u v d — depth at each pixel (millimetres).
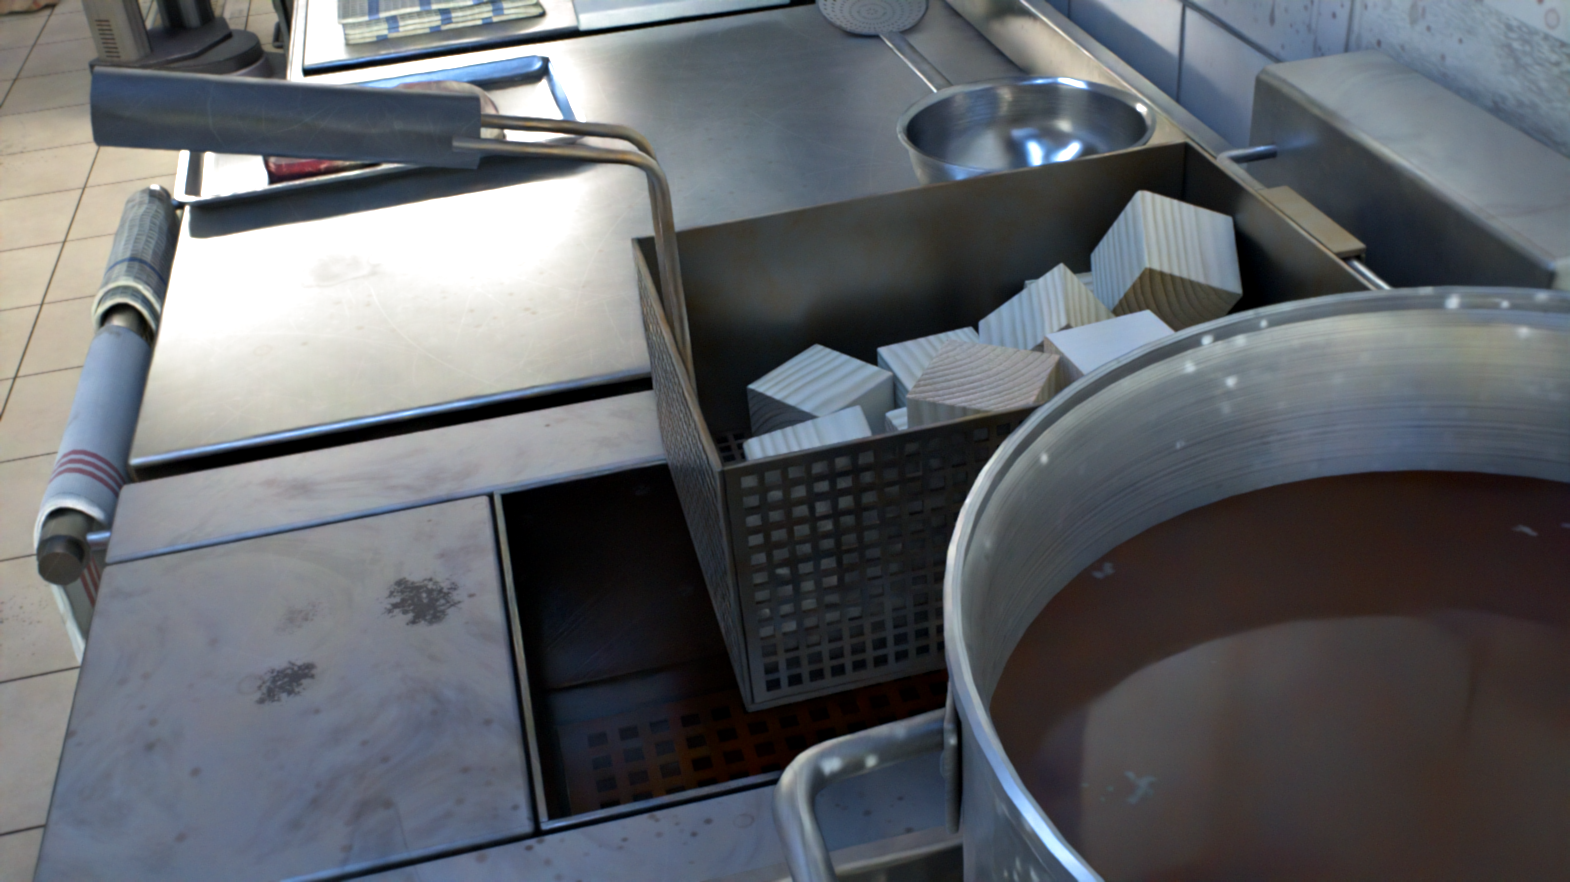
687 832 614
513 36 1467
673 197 1126
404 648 721
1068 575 413
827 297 787
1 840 1864
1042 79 1073
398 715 683
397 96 579
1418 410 435
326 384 933
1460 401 432
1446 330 422
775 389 747
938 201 774
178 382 948
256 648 729
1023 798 277
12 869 1824
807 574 611
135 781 660
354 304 1019
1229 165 769
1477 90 765
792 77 1316
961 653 311
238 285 1056
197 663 723
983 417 591
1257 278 742
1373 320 423
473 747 663
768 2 1479
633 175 1165
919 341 774
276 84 570
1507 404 430
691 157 1186
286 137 569
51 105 4075
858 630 633
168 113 555
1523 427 432
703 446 606
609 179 1162
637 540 859
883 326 803
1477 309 421
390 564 777
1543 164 670
